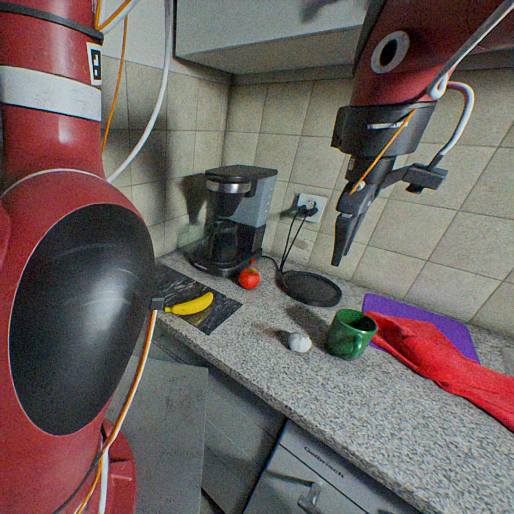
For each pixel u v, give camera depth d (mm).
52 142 260
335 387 521
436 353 543
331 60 670
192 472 352
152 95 711
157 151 798
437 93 239
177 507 319
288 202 941
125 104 662
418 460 410
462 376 511
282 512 658
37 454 150
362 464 416
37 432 144
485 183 613
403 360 576
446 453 421
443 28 204
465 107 263
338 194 825
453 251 690
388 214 757
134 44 622
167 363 510
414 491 374
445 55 225
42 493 175
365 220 800
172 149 841
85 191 176
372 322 564
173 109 783
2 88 247
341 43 536
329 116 771
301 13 487
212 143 983
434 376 528
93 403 156
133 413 420
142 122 719
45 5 216
